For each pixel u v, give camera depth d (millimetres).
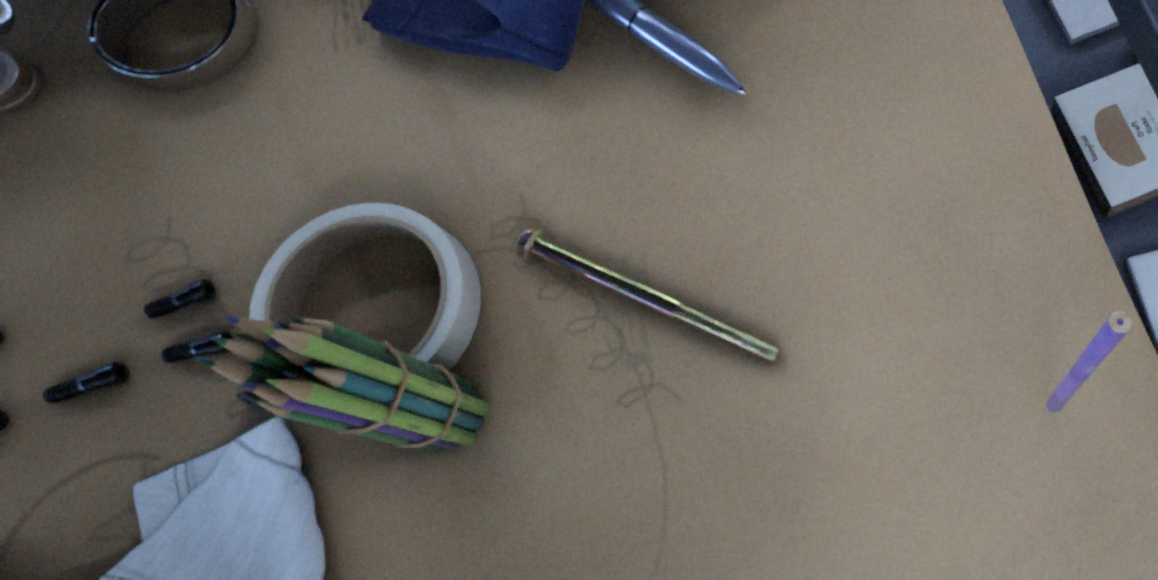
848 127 548
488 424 499
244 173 542
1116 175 971
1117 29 1061
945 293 517
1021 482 487
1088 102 997
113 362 503
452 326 491
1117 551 477
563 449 494
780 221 531
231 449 488
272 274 499
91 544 484
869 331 511
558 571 477
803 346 509
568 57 547
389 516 485
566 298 518
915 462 490
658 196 536
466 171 541
